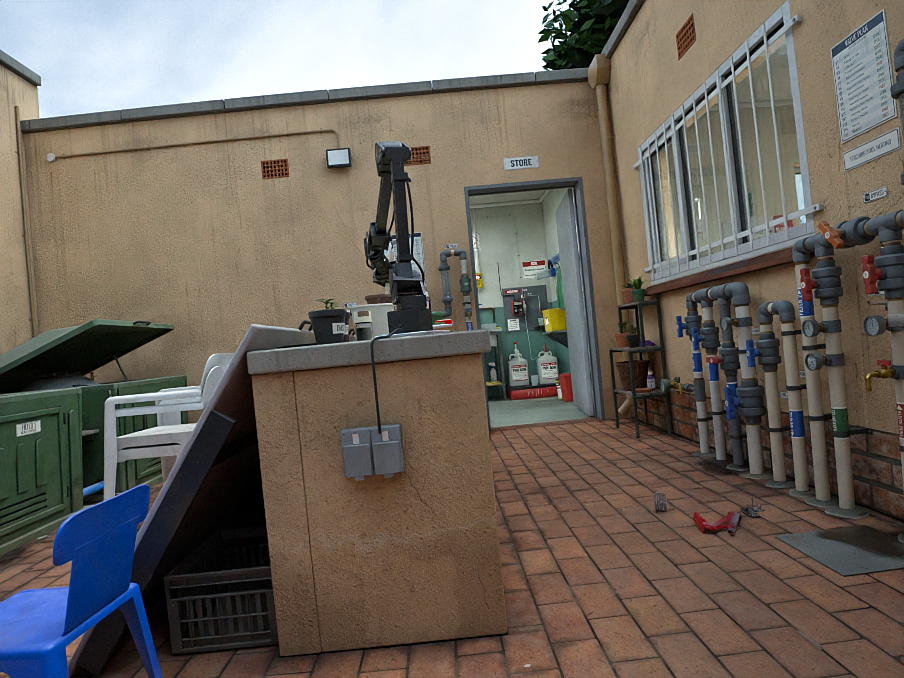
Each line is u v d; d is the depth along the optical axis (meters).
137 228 4.670
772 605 1.458
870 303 1.901
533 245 7.573
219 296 4.683
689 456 3.185
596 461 3.290
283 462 1.443
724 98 2.822
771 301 2.584
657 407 4.139
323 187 4.705
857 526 1.905
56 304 4.653
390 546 1.448
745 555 1.790
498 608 1.454
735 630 1.359
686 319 3.189
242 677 1.361
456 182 4.730
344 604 1.445
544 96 4.748
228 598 1.497
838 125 2.044
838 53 1.998
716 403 2.996
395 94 4.700
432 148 4.726
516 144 4.742
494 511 1.455
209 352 4.680
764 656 1.240
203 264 4.681
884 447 1.973
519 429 4.703
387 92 4.677
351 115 4.712
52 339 3.520
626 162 4.278
